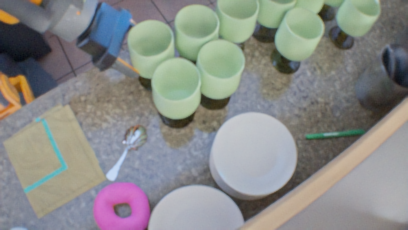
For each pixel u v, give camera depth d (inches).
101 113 26.38
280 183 21.82
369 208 13.68
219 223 20.16
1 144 24.97
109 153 25.22
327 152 25.91
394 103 27.86
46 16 18.26
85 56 72.97
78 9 19.61
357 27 25.93
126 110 26.56
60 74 71.11
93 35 21.04
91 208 23.61
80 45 21.57
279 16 25.38
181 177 24.80
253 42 29.38
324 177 14.24
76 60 72.53
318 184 14.11
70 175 24.28
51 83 62.90
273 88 27.79
